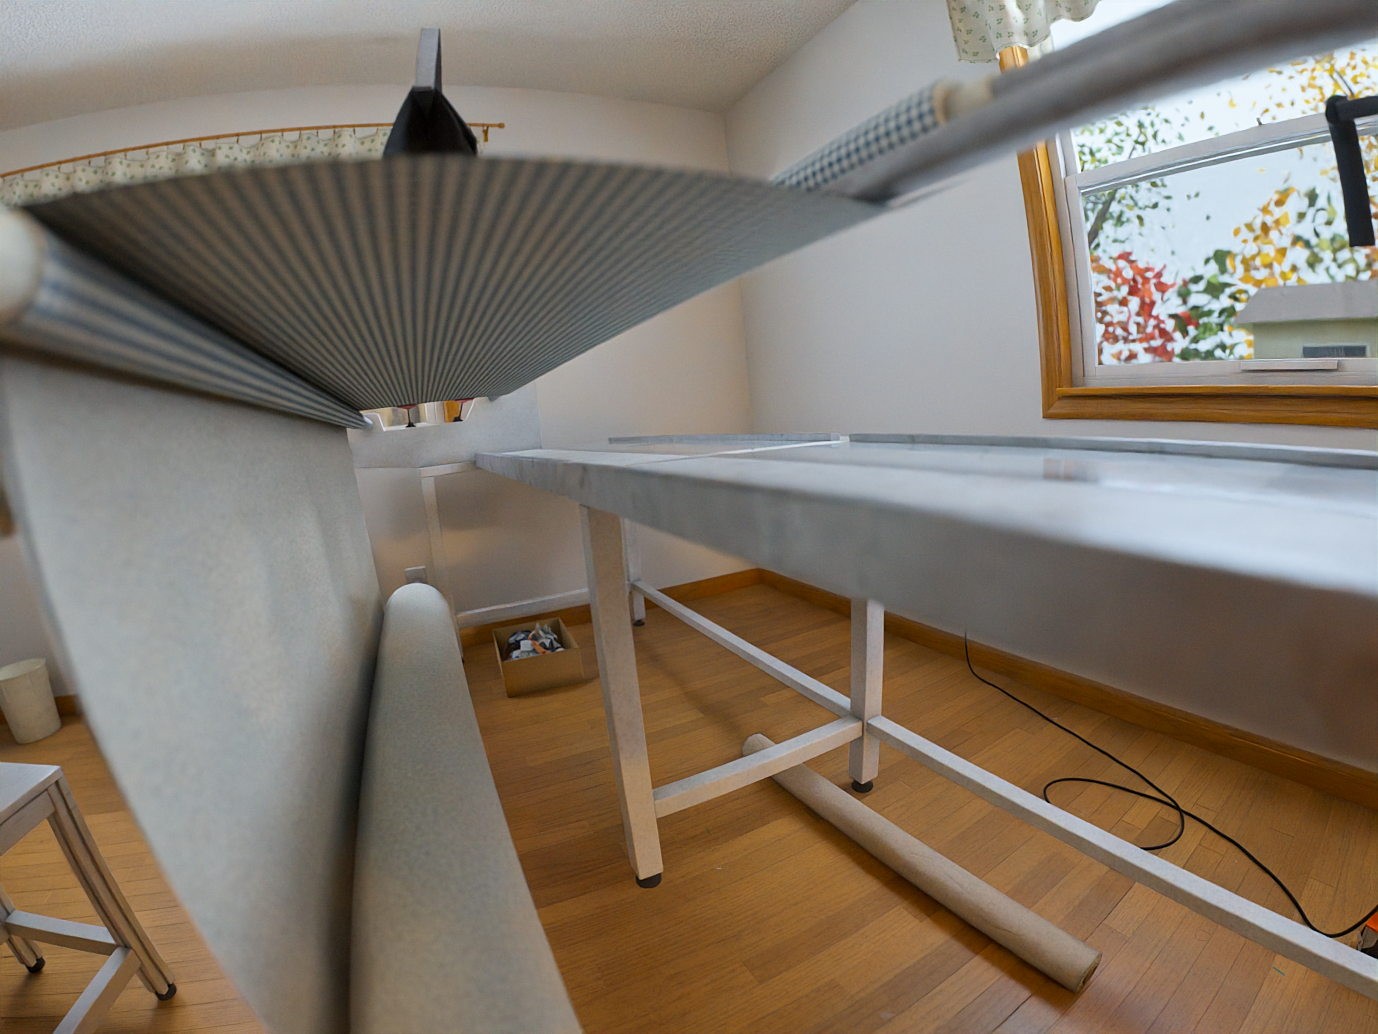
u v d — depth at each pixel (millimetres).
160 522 326
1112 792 1014
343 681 849
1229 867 709
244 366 433
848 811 1054
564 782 1340
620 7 1623
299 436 858
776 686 1788
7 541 1369
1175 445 521
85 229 169
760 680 1842
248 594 485
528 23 1644
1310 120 663
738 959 788
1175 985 541
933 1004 644
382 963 373
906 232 1729
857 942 792
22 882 702
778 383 2545
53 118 1196
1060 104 204
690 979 754
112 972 489
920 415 1841
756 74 2149
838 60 1781
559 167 245
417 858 500
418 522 2170
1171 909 676
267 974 272
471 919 434
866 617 1120
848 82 1772
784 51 1965
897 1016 637
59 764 1188
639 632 2371
